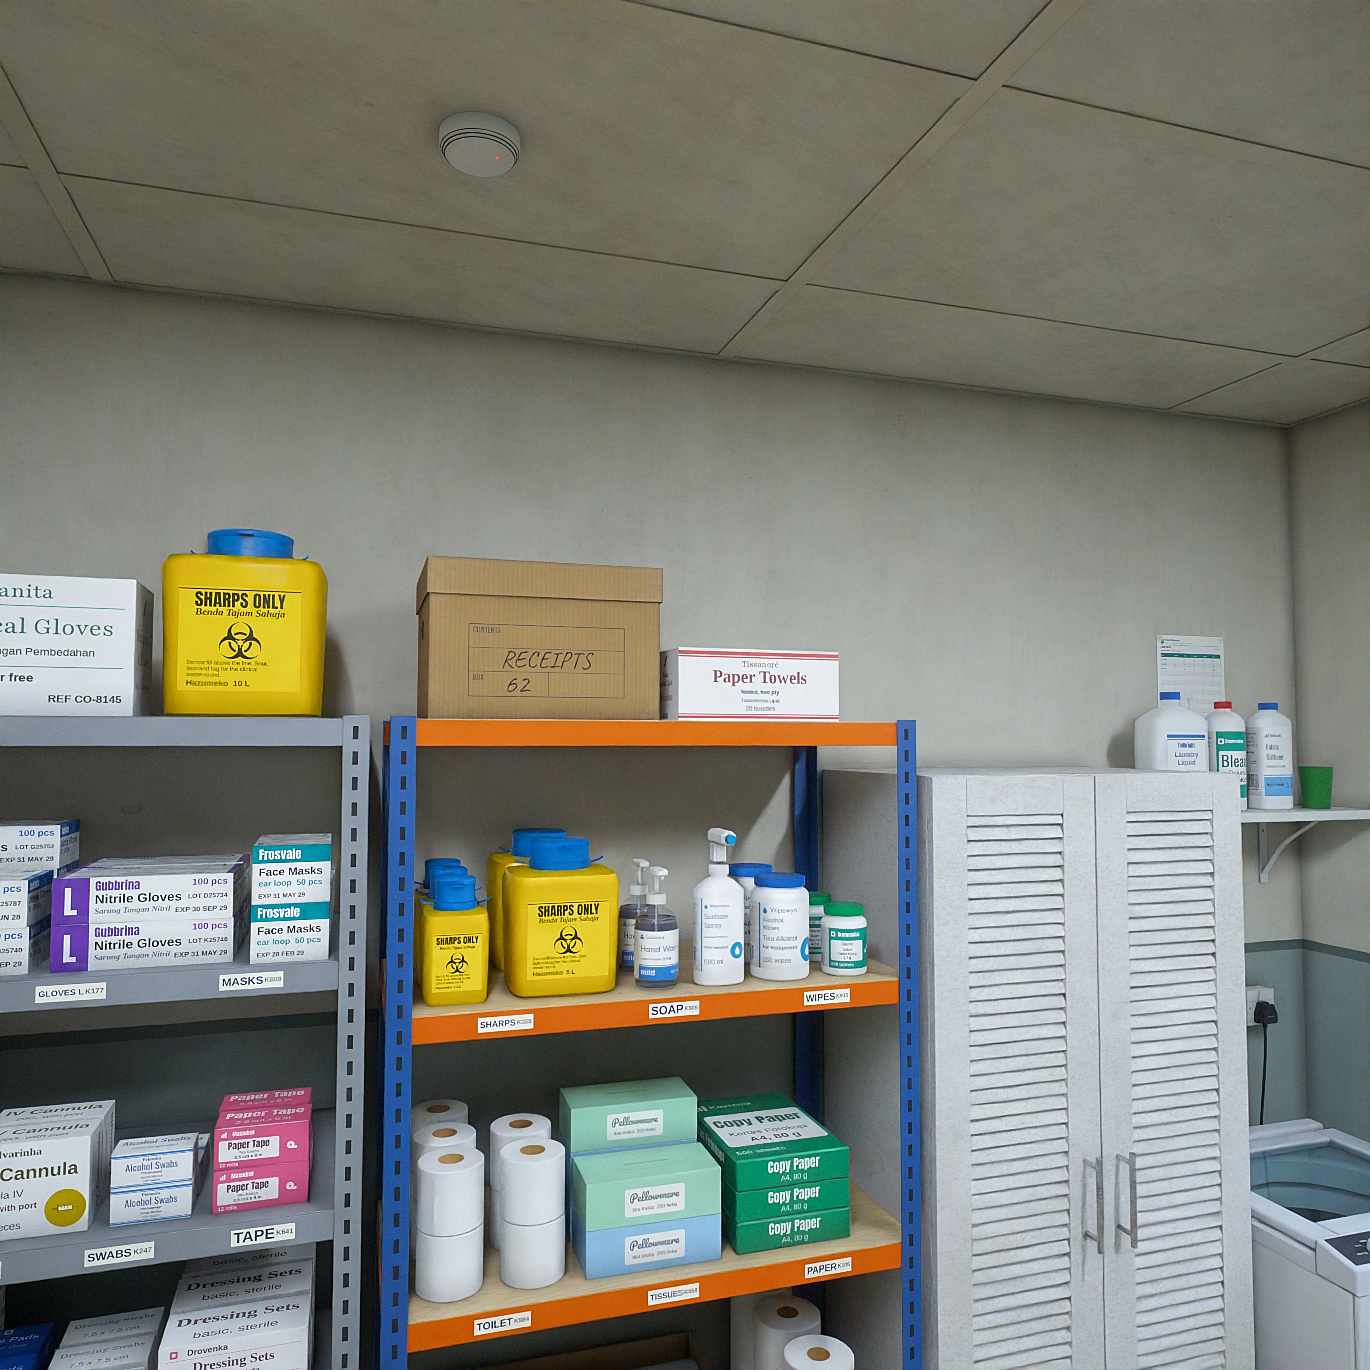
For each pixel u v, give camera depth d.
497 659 1.660
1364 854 2.512
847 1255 1.746
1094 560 2.530
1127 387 2.433
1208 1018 2.001
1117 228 1.677
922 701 2.365
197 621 1.525
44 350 1.851
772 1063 2.211
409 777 1.562
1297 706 2.698
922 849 1.862
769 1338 1.912
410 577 2.028
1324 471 2.634
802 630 2.281
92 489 1.864
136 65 1.275
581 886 1.677
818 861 2.266
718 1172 1.723
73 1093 1.810
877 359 2.257
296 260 1.794
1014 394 2.474
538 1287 1.624
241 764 1.918
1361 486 2.536
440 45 1.237
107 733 1.443
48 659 1.460
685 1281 1.658
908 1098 1.792
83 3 1.168
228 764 1.911
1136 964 1.960
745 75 1.293
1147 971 1.974
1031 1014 1.886
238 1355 1.490
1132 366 2.297
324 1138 1.772
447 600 1.639
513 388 2.109
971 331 2.101
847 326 2.077
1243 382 2.389
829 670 1.832
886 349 2.199
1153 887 1.976
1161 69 1.280
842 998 1.761
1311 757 2.656
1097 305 1.974
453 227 1.677
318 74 1.292
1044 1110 1.889
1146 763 2.369
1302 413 2.625
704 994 1.693
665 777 2.168
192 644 1.522
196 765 1.895
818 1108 2.182
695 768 2.189
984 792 1.868
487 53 1.252
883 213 1.631
